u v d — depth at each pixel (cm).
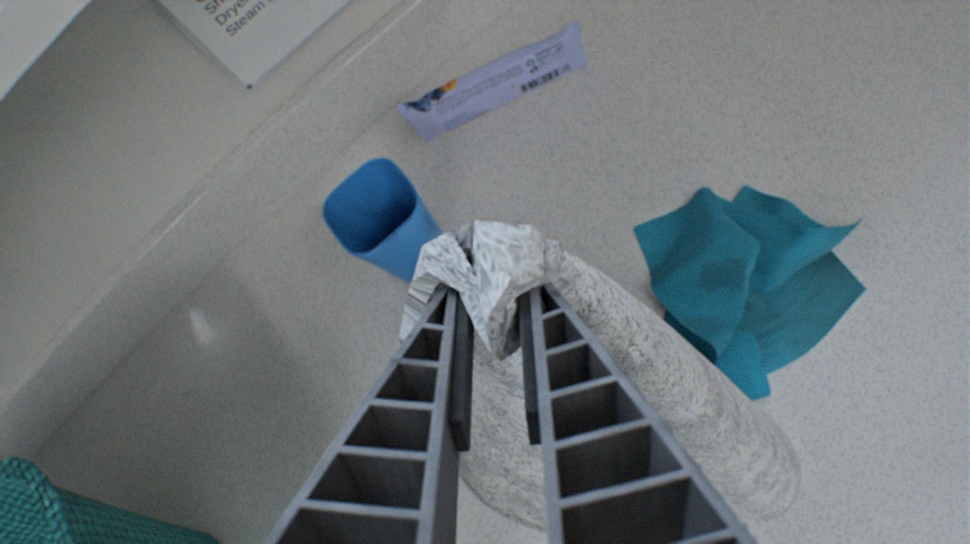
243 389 54.5
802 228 40.4
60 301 52.3
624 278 47.3
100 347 56.9
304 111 53.7
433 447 7.9
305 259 57.0
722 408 20.4
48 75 38.5
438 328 10.2
